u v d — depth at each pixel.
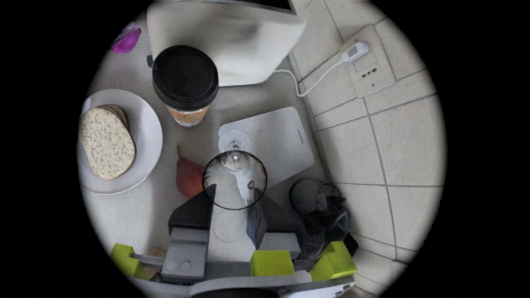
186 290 0.073
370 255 0.385
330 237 0.376
